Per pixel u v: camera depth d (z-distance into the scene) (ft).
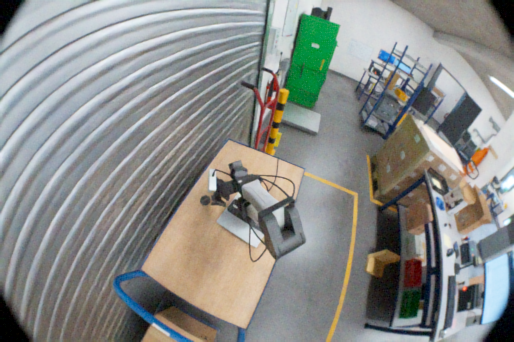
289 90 9.435
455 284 1.179
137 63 1.051
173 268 1.712
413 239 3.624
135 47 0.938
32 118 0.326
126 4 0.585
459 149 11.374
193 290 1.587
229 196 2.251
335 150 7.573
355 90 13.785
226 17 1.793
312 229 5.024
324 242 4.765
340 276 4.052
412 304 2.373
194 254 1.883
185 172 2.721
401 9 7.255
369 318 3.021
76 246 0.843
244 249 2.024
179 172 2.548
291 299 3.605
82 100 0.705
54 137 0.554
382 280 3.854
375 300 3.414
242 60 2.961
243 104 4.125
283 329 3.017
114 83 0.939
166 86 1.548
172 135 2.032
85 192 0.955
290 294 3.700
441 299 1.168
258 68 3.989
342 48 14.346
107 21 0.550
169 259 1.773
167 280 1.594
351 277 4.016
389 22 9.240
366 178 6.709
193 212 2.247
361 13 10.181
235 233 2.109
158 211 2.263
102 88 0.840
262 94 6.042
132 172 1.532
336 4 10.662
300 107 9.016
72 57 0.461
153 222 2.203
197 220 2.183
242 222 2.219
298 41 6.944
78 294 0.733
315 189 6.024
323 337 2.797
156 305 2.818
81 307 0.709
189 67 1.758
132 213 1.684
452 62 7.096
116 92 0.991
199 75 2.005
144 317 0.851
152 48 1.108
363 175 6.800
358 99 12.428
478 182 3.490
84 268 0.914
